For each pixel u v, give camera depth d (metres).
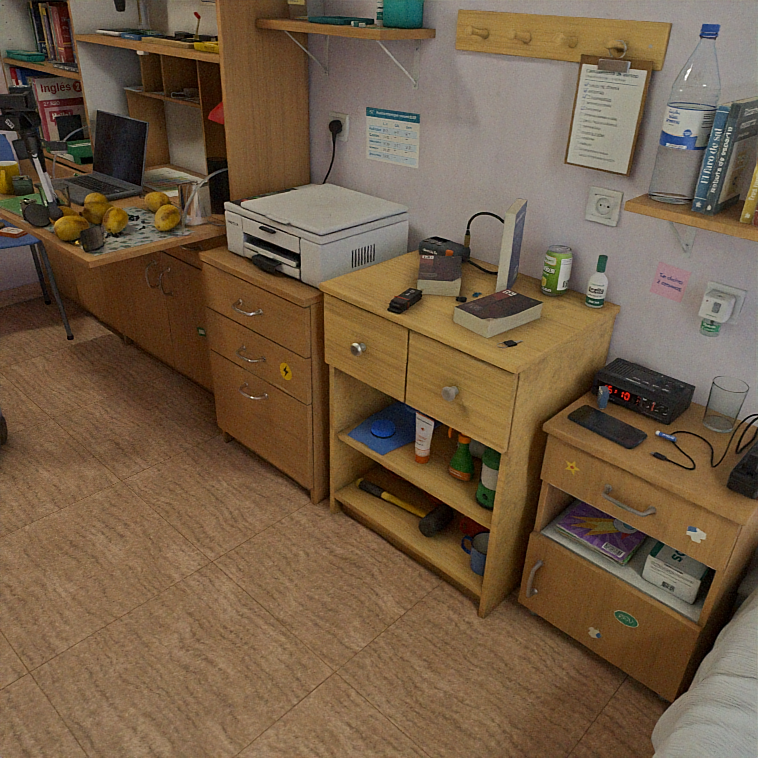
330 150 2.209
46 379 2.762
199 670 1.629
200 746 1.469
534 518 1.790
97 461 2.311
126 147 2.428
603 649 1.624
